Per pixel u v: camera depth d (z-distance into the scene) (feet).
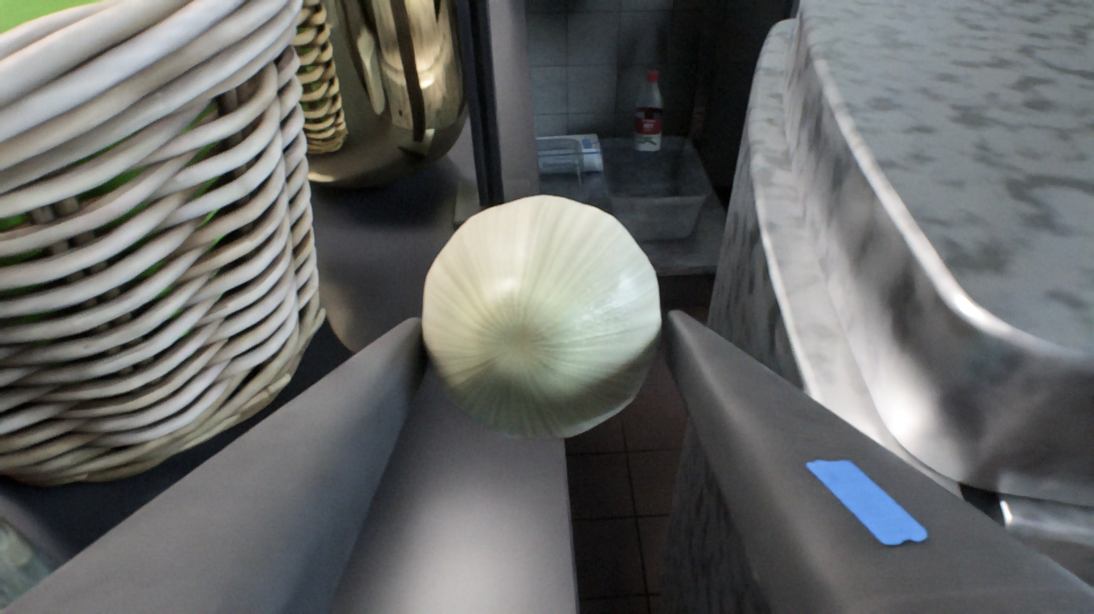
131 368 0.884
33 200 0.627
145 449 0.991
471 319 0.465
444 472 1.055
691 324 0.516
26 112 0.557
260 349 1.067
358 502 0.354
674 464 4.379
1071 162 1.138
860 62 1.510
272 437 0.349
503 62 2.474
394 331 0.512
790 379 1.216
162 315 0.840
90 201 0.727
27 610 0.229
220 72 0.715
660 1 5.791
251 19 0.743
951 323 0.864
